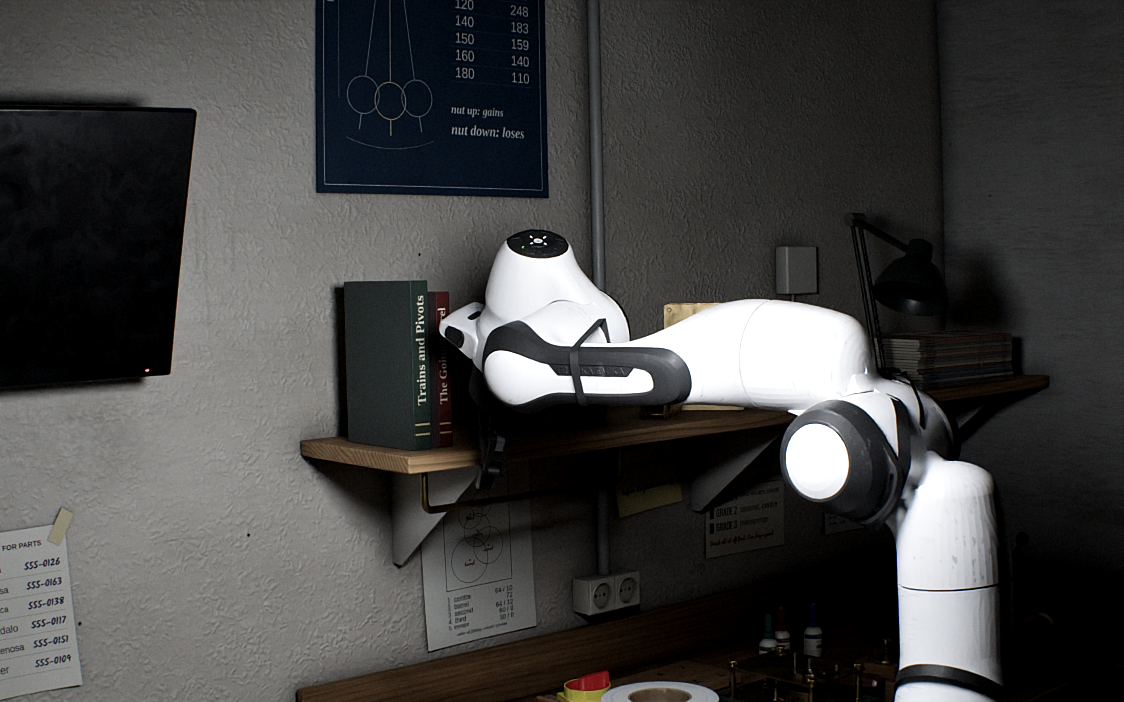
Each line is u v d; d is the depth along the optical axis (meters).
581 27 2.303
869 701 1.974
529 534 2.278
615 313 1.620
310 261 2.000
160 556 1.868
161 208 1.691
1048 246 2.793
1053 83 2.751
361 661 2.084
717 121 2.517
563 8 2.277
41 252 1.607
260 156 1.940
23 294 1.608
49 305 1.635
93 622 1.807
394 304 1.870
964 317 2.960
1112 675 2.209
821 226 2.714
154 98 1.831
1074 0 2.693
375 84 2.052
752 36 2.569
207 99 1.882
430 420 1.874
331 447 1.939
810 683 1.915
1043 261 2.805
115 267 1.676
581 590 2.327
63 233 1.618
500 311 1.651
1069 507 2.793
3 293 1.591
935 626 1.290
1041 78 2.771
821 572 2.721
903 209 2.886
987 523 1.286
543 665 2.277
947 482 1.295
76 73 1.756
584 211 2.324
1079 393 2.762
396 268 2.095
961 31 2.905
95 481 1.804
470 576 2.205
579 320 1.590
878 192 2.828
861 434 1.295
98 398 1.802
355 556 2.070
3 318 1.601
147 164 1.661
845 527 2.798
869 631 2.590
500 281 1.635
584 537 2.356
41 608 1.756
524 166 2.236
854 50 2.765
